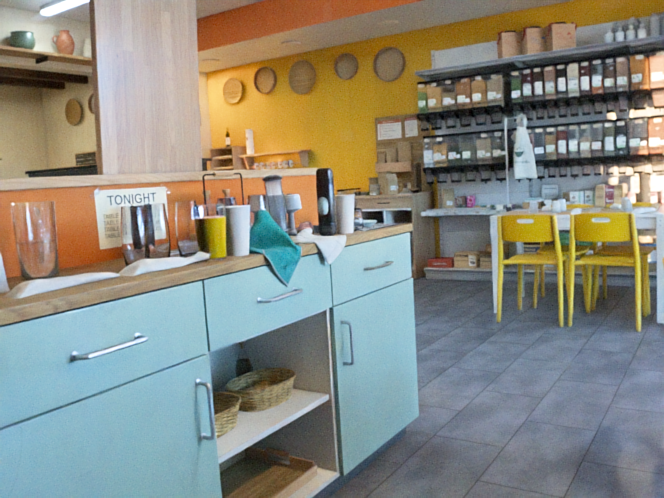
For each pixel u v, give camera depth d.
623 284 5.472
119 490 1.321
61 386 1.206
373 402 2.257
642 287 4.288
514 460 2.320
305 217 2.653
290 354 2.138
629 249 4.604
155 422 1.406
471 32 6.466
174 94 2.165
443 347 3.919
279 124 7.973
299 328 2.102
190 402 1.498
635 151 5.352
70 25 6.762
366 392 2.214
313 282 1.932
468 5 5.900
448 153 6.264
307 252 1.894
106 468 1.294
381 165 7.114
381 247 2.299
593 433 2.502
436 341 4.071
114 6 1.930
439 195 6.819
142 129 2.057
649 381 3.048
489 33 6.364
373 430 2.259
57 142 10.620
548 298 5.175
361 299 2.179
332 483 2.151
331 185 2.083
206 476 1.544
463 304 5.160
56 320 1.197
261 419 1.877
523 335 4.075
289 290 1.829
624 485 2.070
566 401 2.871
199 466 1.523
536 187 6.237
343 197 2.195
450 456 2.393
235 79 8.221
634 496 1.994
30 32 6.118
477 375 3.334
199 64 7.966
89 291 1.254
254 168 8.120
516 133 5.641
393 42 6.966
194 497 1.509
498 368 3.428
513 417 2.730
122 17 1.959
